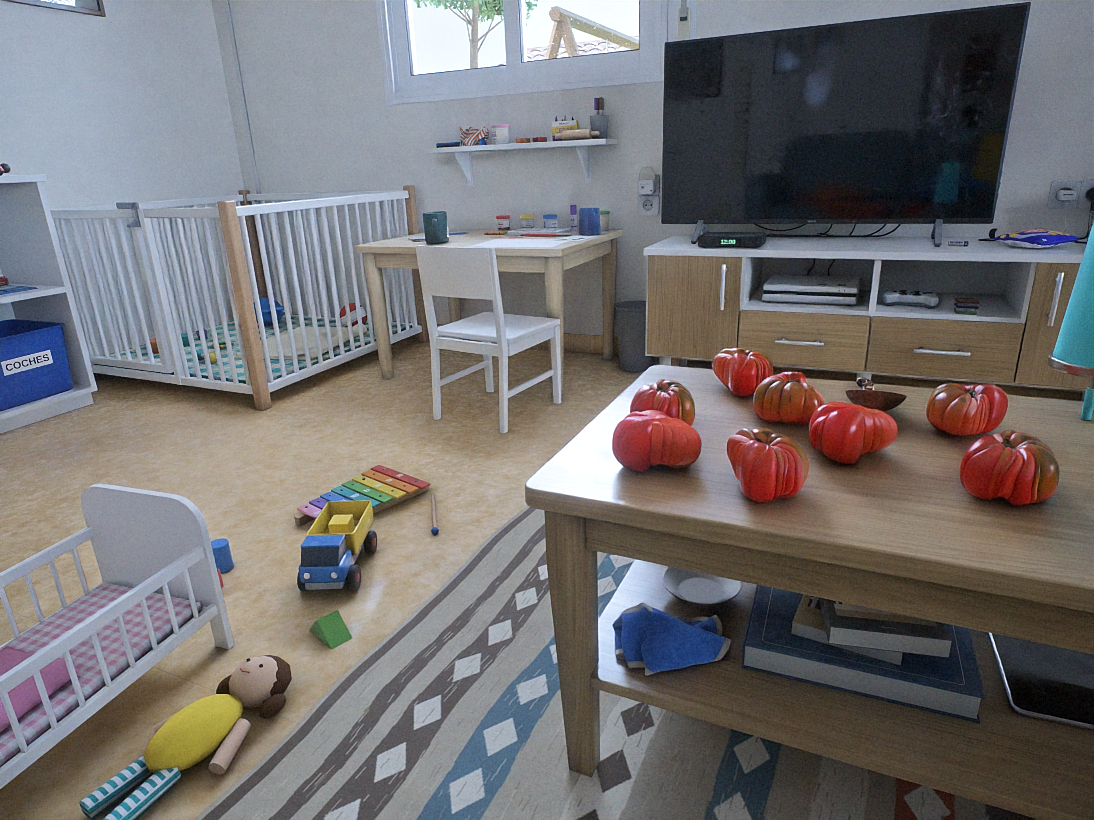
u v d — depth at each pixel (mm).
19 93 2481
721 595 975
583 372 2614
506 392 2035
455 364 2790
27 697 915
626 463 764
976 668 782
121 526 1163
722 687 818
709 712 784
